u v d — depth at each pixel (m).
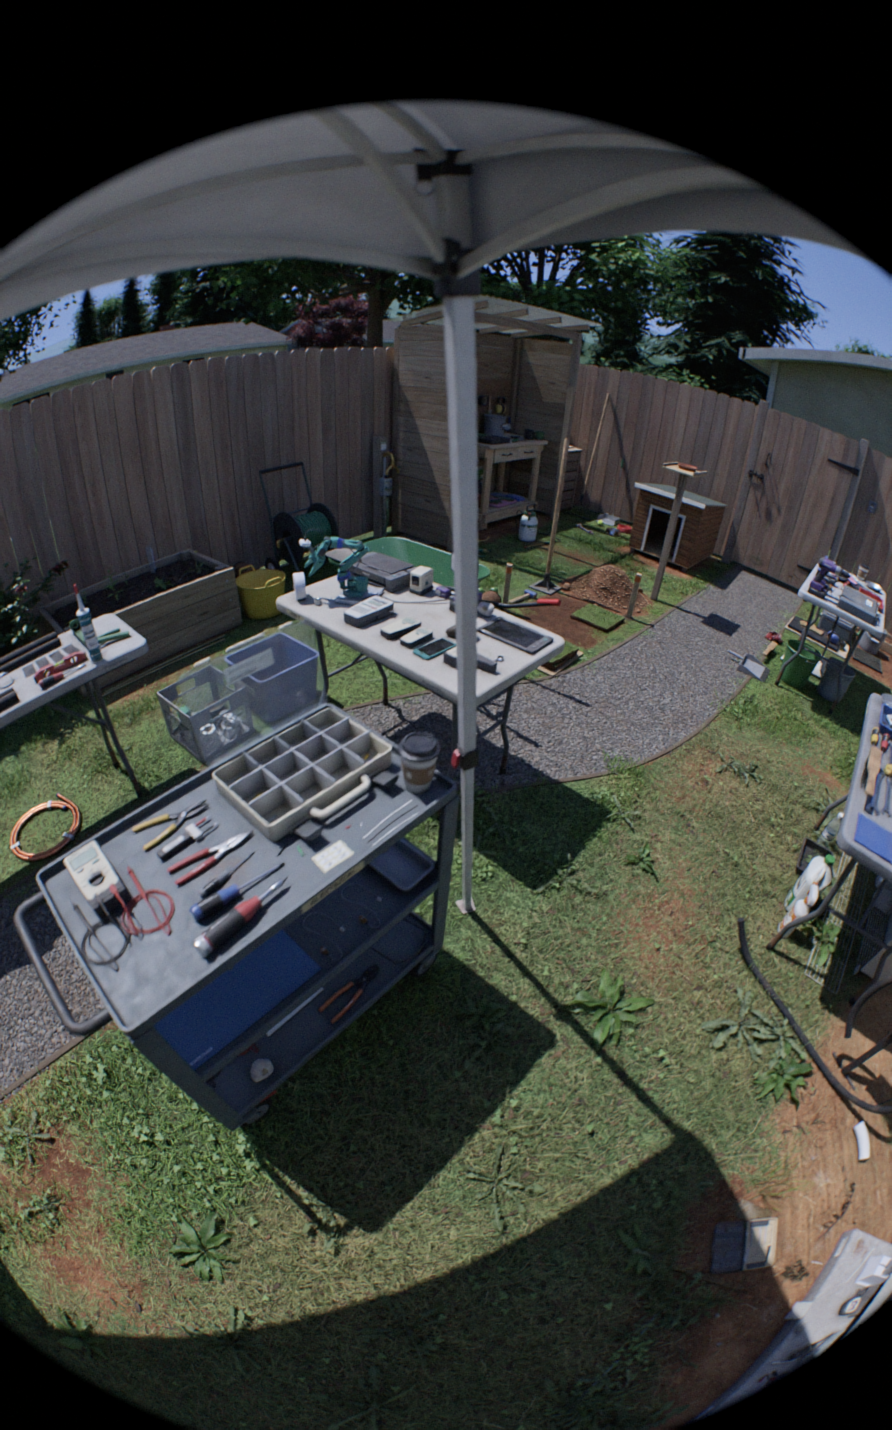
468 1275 1.126
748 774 2.633
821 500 4.147
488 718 2.923
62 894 1.006
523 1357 0.937
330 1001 1.536
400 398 4.164
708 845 2.316
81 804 2.347
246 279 7.400
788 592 4.857
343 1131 1.444
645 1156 1.385
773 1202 1.202
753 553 4.964
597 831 2.331
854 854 1.344
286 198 0.371
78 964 1.763
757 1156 1.336
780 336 14.139
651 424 5.016
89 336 46.443
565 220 0.292
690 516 4.491
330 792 1.202
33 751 2.611
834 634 3.903
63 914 0.971
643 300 7.416
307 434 3.913
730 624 4.056
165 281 31.604
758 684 3.386
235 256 0.416
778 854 2.284
